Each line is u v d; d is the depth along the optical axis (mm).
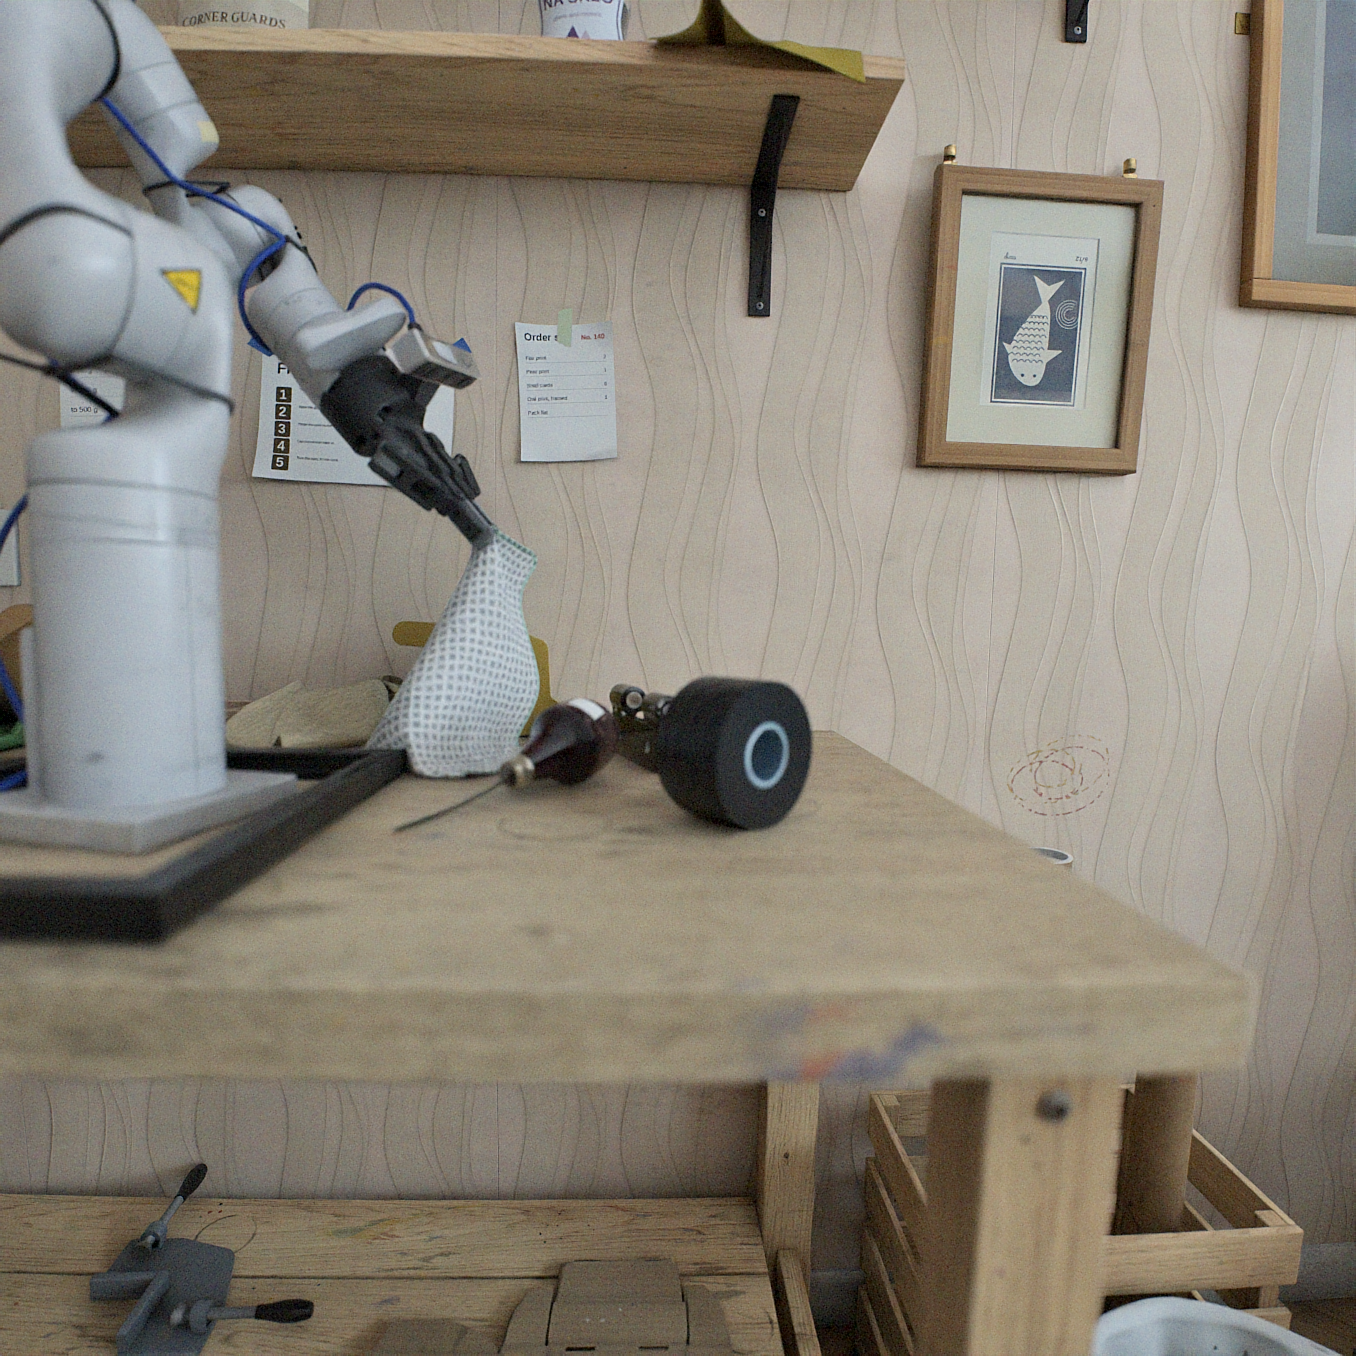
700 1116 910
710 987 255
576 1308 720
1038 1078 300
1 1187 880
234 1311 693
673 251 820
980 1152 305
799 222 823
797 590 859
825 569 858
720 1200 881
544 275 816
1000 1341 310
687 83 657
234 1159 889
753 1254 803
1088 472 856
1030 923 311
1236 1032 265
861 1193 929
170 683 412
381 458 579
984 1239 306
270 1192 895
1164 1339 604
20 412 804
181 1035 248
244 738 696
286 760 557
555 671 855
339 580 835
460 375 630
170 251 399
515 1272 774
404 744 577
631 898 333
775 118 696
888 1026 258
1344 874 921
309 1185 896
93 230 364
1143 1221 722
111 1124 879
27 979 244
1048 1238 307
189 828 404
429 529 835
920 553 861
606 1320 708
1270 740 901
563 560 844
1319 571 885
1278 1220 674
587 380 826
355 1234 815
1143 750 894
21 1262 755
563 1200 875
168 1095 879
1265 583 883
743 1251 807
